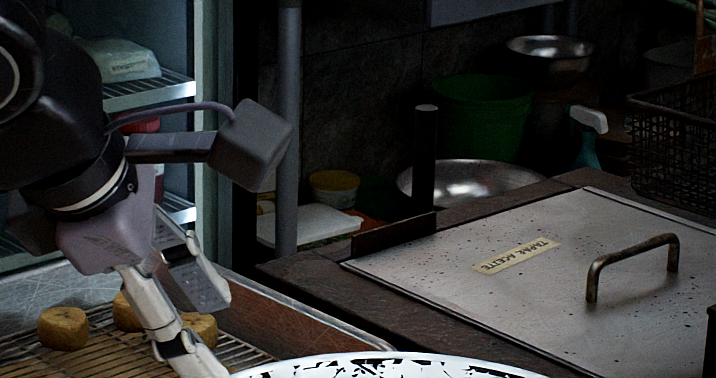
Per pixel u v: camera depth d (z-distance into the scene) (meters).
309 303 1.481
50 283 1.397
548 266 1.539
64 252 0.701
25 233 0.714
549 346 1.373
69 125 0.652
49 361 1.322
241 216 2.813
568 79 3.916
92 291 1.427
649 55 4.138
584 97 3.919
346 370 1.058
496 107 3.719
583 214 1.668
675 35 4.368
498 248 1.577
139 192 0.712
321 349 1.316
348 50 3.794
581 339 1.393
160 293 0.727
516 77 4.057
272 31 3.630
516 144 3.792
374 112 3.902
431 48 3.969
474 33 4.053
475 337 1.398
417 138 1.862
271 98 3.680
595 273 1.456
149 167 0.731
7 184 0.669
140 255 0.703
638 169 3.698
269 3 3.603
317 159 3.822
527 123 3.938
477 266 1.534
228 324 1.393
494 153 3.765
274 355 1.356
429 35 3.953
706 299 1.477
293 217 2.972
